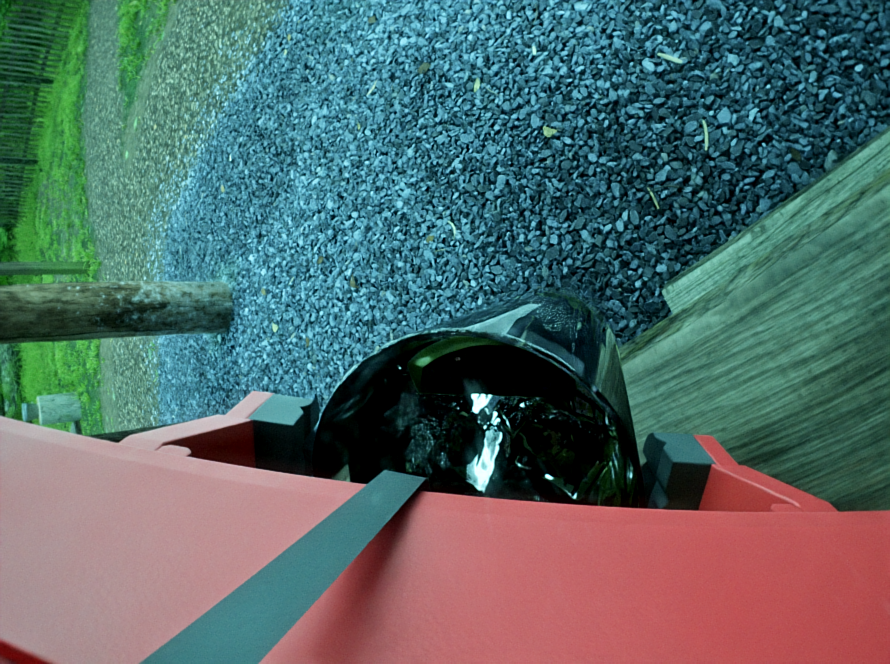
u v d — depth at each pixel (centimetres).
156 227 277.6
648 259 100.6
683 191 94.5
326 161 165.8
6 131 755.0
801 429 21.8
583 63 105.9
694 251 94.5
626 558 5.3
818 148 77.3
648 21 95.4
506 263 123.2
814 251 21.0
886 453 19.1
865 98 70.5
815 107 76.6
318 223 170.6
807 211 45.4
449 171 131.9
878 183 20.4
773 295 22.3
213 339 228.7
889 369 19.0
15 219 795.1
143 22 312.6
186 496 5.6
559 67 109.5
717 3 85.0
